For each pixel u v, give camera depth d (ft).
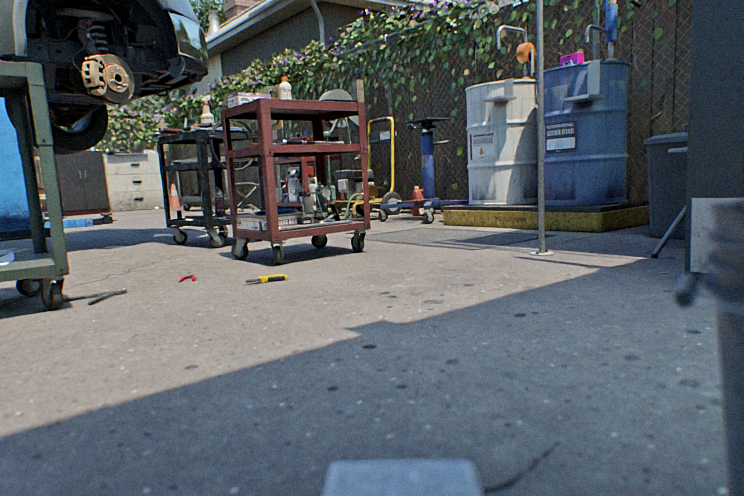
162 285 7.778
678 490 2.329
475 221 13.347
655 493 2.314
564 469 2.518
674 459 2.565
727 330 1.662
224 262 9.705
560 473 2.488
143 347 4.806
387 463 1.757
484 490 2.385
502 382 3.561
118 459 2.851
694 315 4.857
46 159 6.235
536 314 5.148
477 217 13.282
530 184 13.231
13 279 6.140
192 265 9.560
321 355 4.300
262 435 3.010
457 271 7.567
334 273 7.955
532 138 13.125
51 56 12.008
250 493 2.463
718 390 3.291
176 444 2.971
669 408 3.082
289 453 2.796
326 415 3.212
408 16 17.930
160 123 37.096
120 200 34.179
